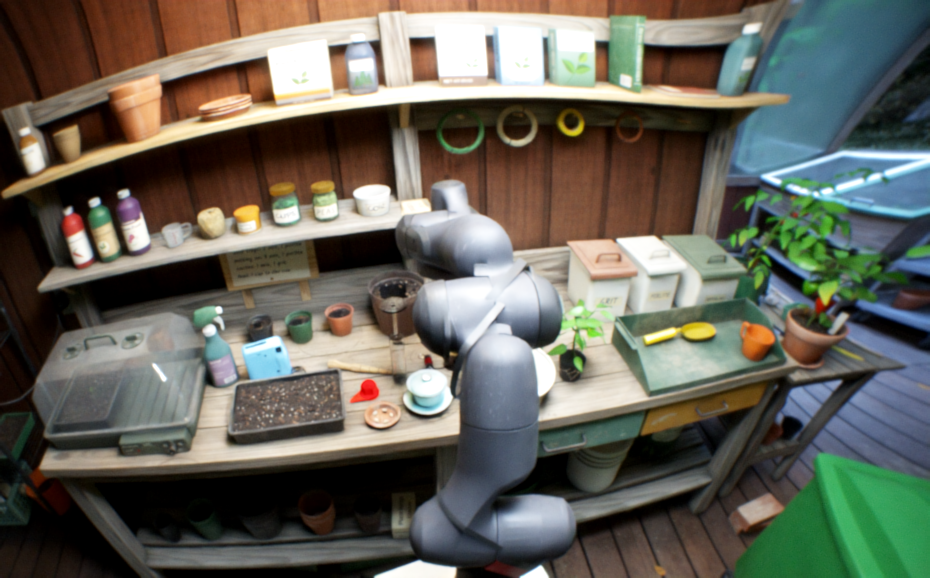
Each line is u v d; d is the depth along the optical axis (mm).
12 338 1634
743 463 1621
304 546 1683
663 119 1320
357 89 1153
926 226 2237
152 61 1178
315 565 1830
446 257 784
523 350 625
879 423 1940
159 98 1132
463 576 777
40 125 1229
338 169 1463
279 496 1870
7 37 1069
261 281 1594
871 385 2132
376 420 1268
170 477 1310
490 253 713
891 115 9418
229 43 1132
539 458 1807
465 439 662
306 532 1730
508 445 628
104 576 1832
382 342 1538
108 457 1258
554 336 690
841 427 1942
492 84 1187
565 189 1526
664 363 1303
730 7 1149
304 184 1473
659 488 1648
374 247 1620
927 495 911
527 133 1408
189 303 1638
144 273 1603
